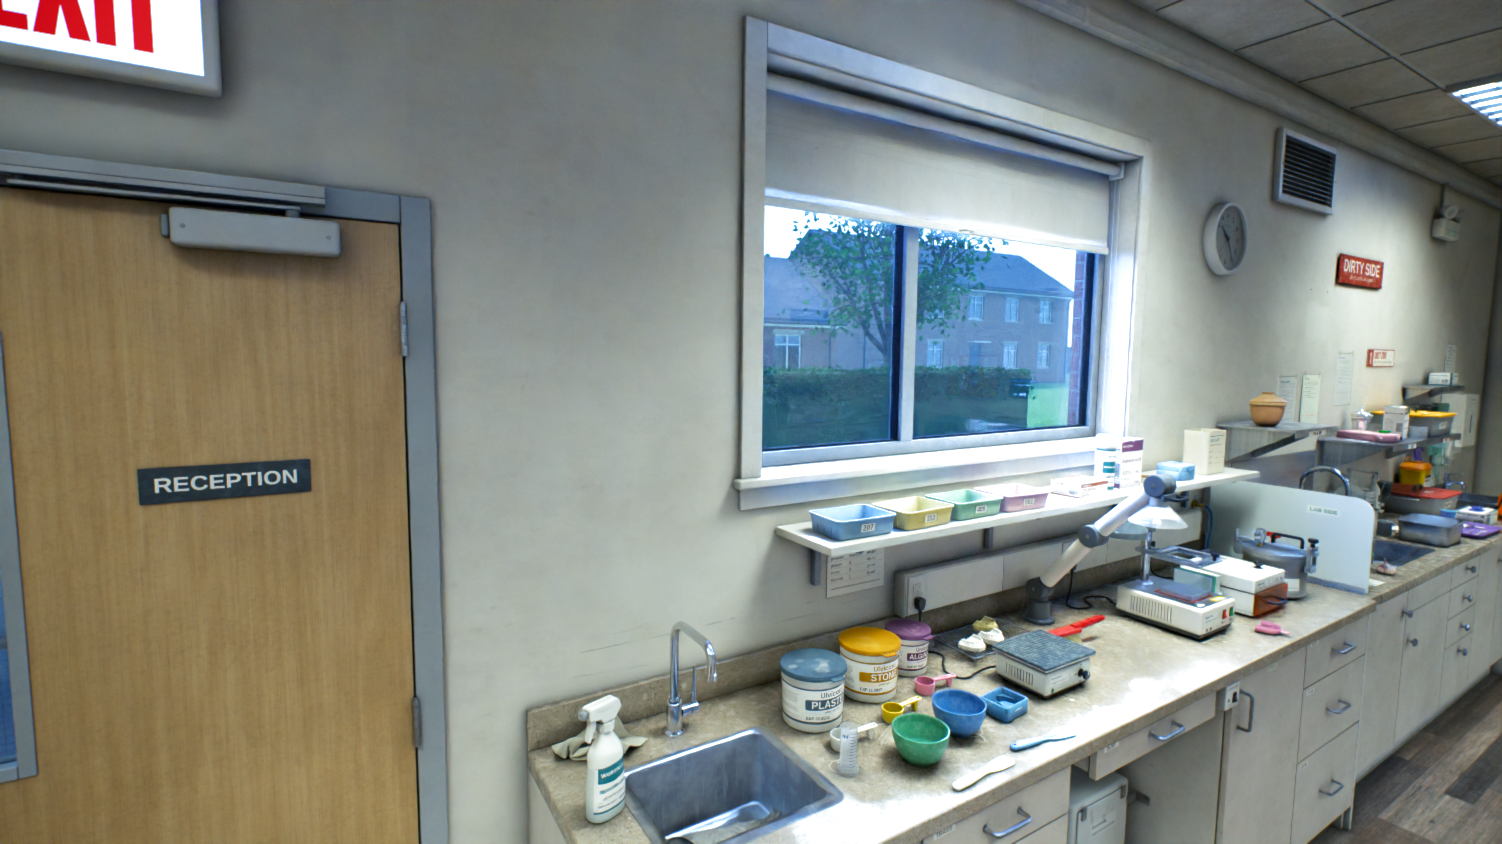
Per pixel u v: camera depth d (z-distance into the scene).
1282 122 3.222
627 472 1.632
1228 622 2.258
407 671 1.402
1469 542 3.402
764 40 1.717
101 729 1.158
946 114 2.174
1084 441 2.652
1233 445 3.113
